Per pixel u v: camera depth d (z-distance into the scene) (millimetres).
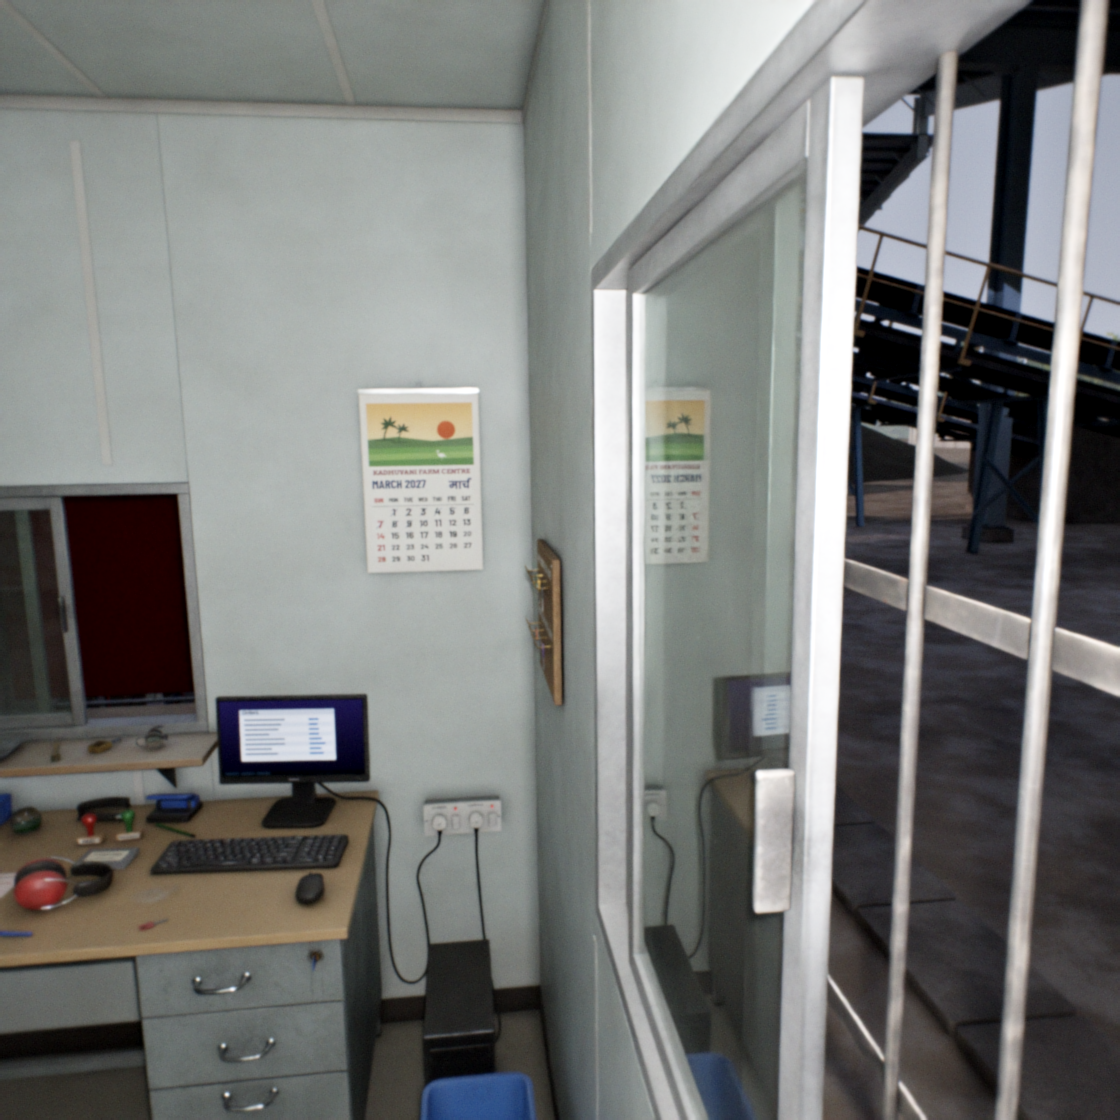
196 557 2307
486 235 2262
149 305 2195
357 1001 2035
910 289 9337
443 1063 2026
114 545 4636
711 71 633
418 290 2264
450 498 2348
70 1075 2395
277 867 2017
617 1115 1223
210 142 2152
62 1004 2461
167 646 4755
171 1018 1799
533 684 2472
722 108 611
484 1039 2030
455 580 2398
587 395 1287
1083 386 10741
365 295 2251
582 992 1581
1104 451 14918
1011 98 12272
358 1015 2045
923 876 3285
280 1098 1856
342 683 2407
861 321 10107
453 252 2259
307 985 1822
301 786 2347
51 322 2175
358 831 2208
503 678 2459
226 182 2170
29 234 2138
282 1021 1829
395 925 2540
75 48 1838
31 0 1636
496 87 2069
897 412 15260
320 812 2295
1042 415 10341
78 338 2188
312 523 2328
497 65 1946
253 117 2154
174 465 2264
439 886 2537
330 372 2272
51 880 1857
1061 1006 2547
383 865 2506
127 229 2161
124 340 2201
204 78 1998
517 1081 1887
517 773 2509
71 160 2123
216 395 2248
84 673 4724
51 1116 2253
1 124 2093
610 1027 1261
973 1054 2381
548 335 1801
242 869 2014
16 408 2198
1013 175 12096
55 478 2235
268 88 2059
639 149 881
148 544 4655
